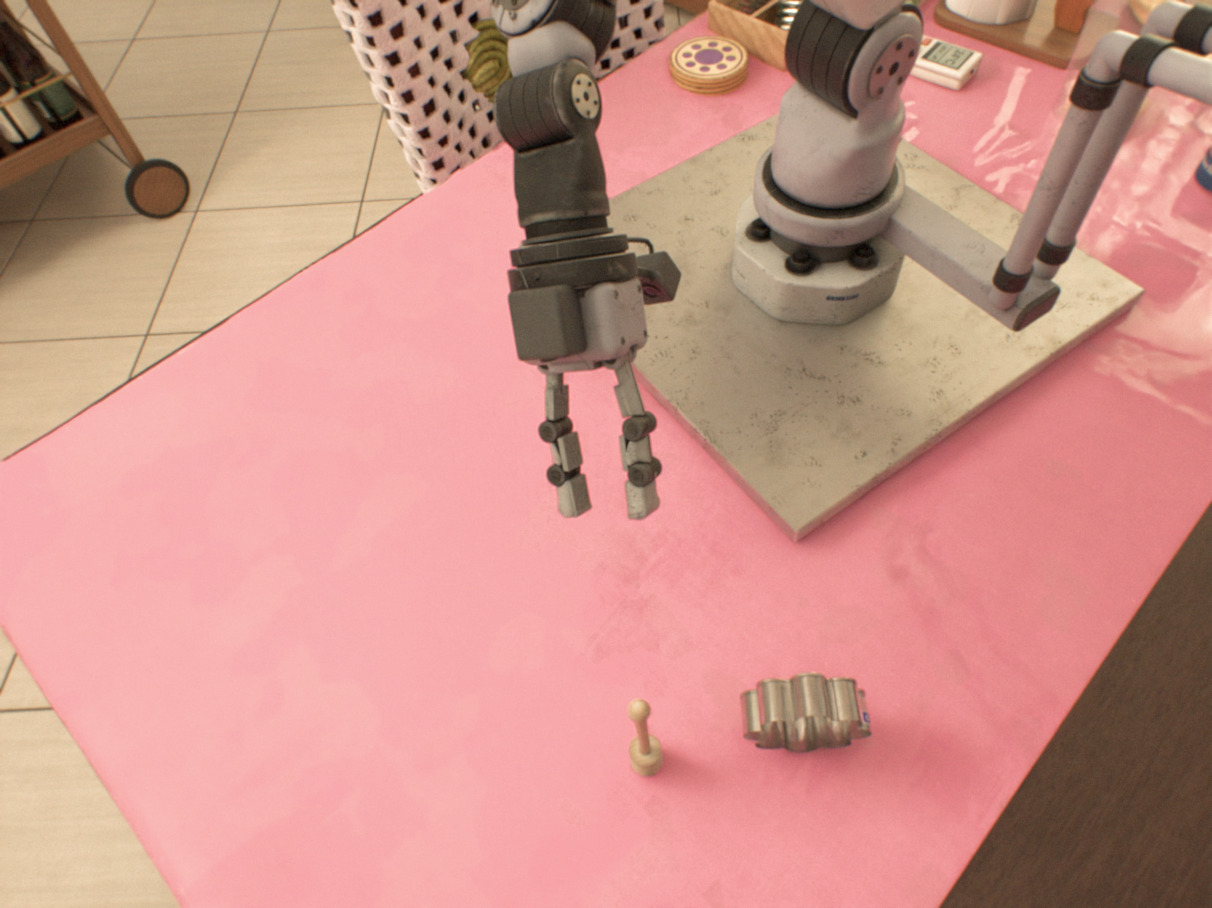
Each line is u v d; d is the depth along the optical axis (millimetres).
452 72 922
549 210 430
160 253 2042
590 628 599
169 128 2340
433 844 523
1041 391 694
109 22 2692
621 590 615
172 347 1859
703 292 755
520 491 669
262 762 554
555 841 521
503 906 502
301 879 510
